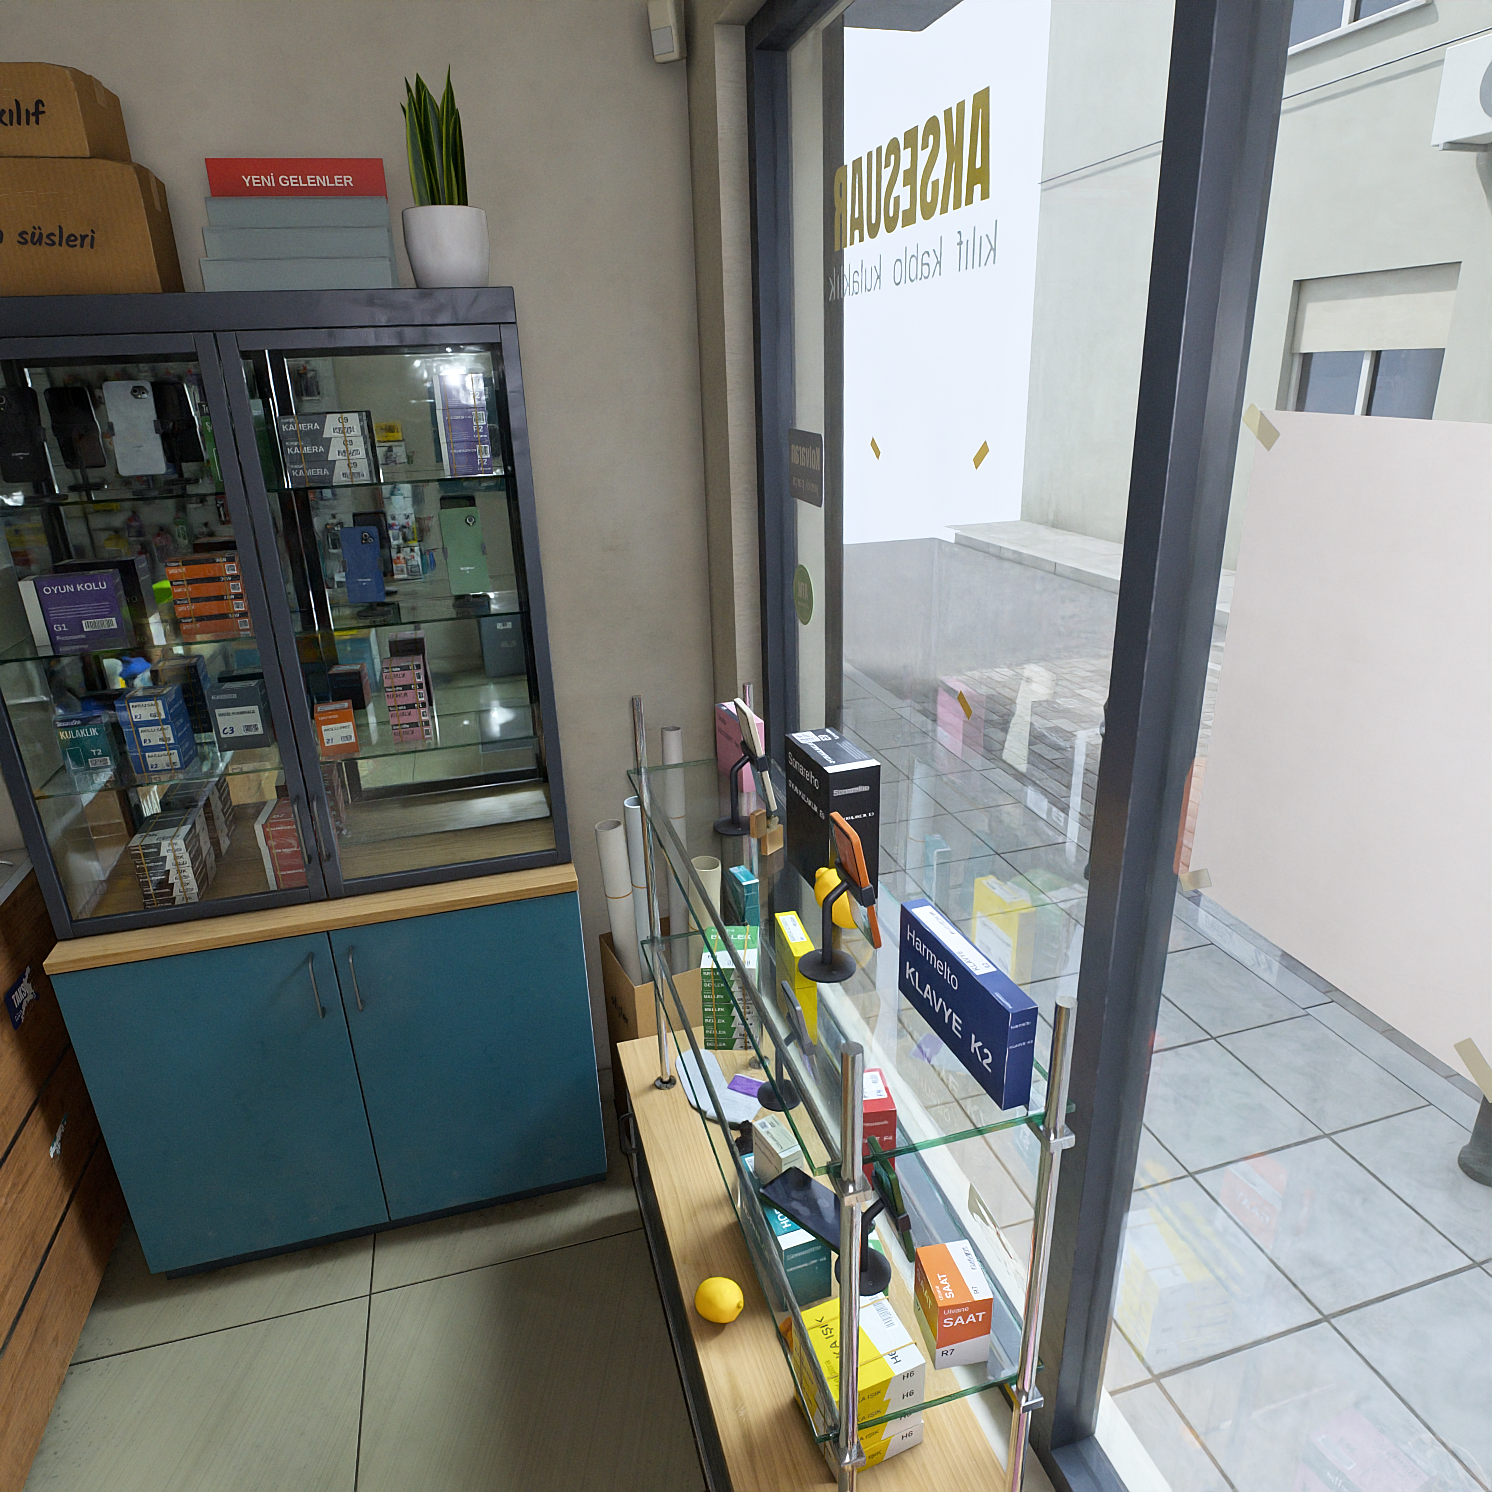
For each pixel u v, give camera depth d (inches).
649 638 88.30
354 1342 77.70
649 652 88.73
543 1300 80.91
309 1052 77.56
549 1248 85.82
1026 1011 34.35
